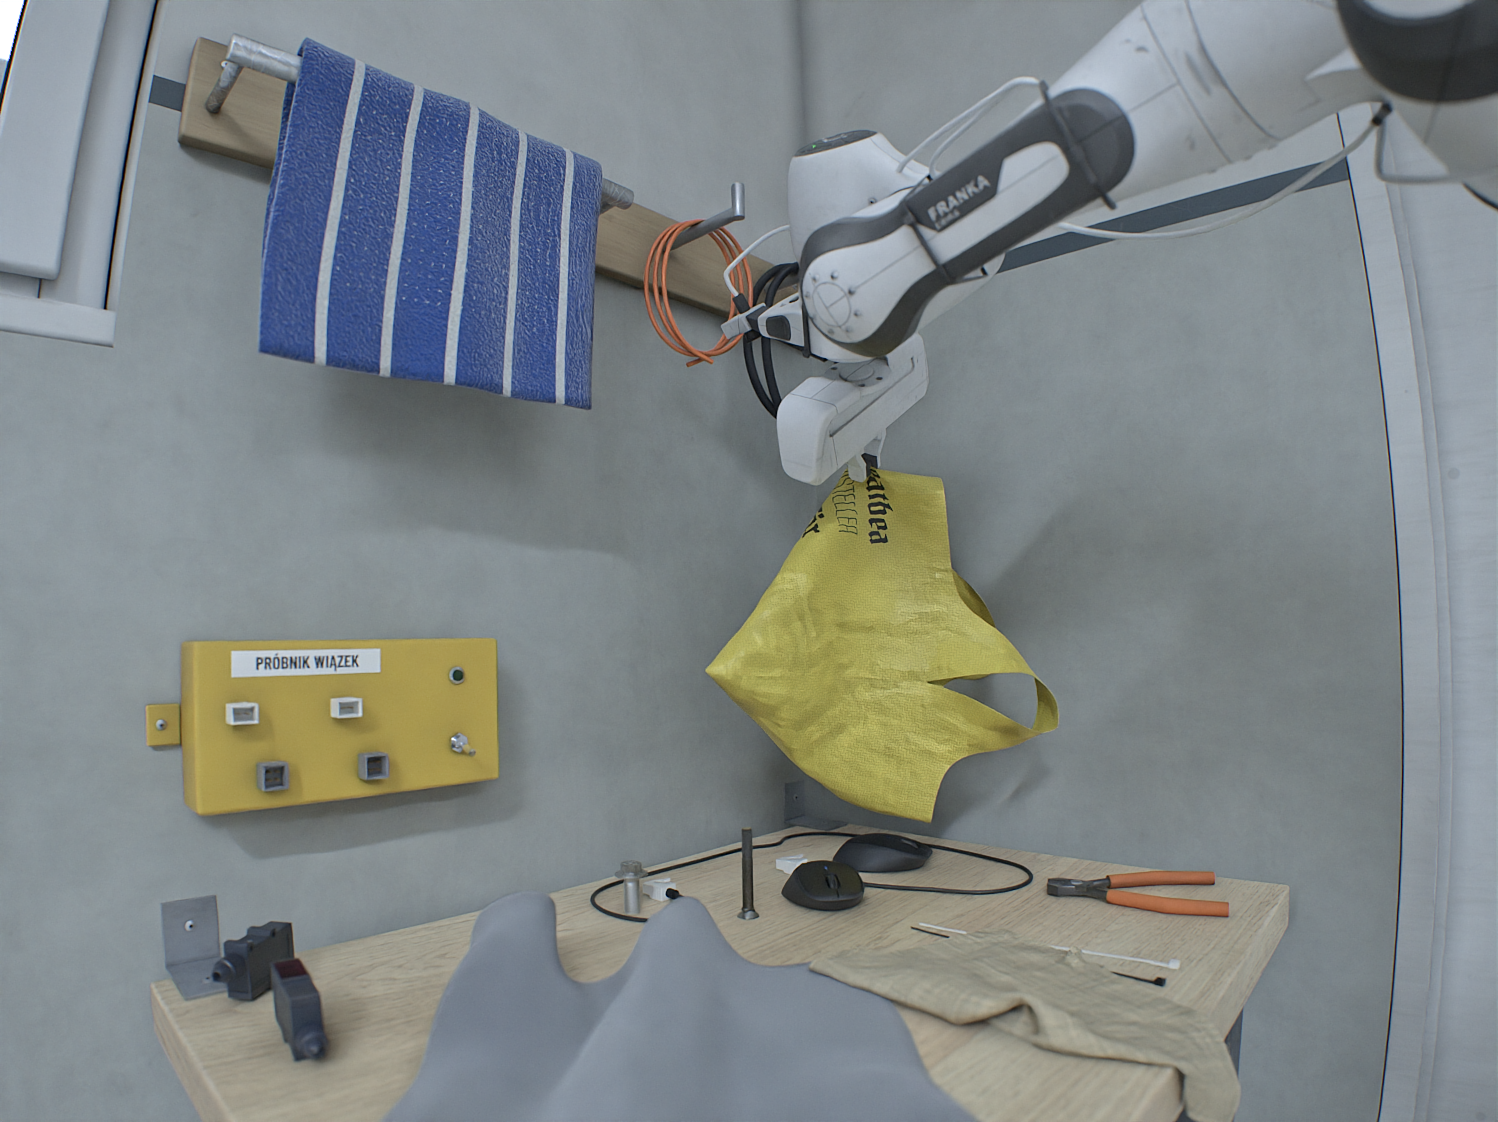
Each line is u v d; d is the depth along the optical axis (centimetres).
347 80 53.9
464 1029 42.7
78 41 53.9
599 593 83.7
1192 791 76.7
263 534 60.4
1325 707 68.7
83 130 56.4
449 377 59.4
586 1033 45.4
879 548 81.7
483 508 74.6
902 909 68.9
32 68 51.6
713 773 94.0
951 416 96.6
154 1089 51.0
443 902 69.4
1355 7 26.1
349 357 54.8
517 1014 44.3
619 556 85.8
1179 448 78.6
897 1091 35.2
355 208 54.9
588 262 69.4
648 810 86.8
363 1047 44.2
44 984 46.9
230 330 58.9
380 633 67.0
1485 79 24.0
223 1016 46.5
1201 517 77.0
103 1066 48.8
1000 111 92.2
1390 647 65.1
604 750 83.1
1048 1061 42.1
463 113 60.7
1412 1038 61.3
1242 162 73.7
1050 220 45.1
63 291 55.9
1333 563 68.7
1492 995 67.7
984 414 93.6
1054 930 61.9
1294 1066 67.8
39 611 48.9
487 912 53.3
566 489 81.4
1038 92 88.8
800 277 57.6
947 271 50.5
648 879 79.4
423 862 68.3
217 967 46.9
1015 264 91.0
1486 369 70.8
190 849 55.0
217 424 58.1
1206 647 76.4
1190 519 77.8
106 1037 49.2
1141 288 81.2
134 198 53.5
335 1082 40.1
